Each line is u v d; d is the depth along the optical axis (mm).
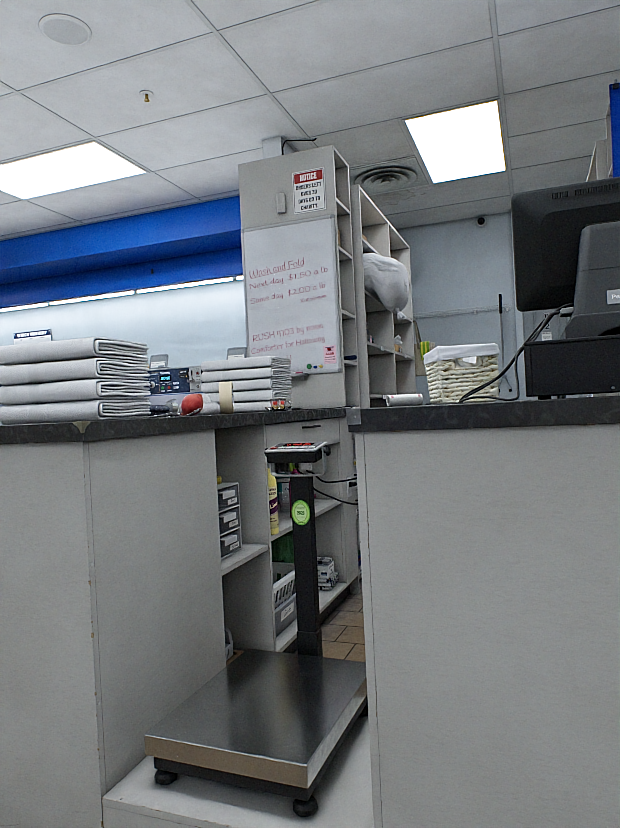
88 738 1409
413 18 2776
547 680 1057
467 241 5865
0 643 1498
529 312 5586
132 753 1513
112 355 1729
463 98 3531
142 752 1550
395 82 3319
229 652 2284
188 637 1773
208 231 5031
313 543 1874
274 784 1319
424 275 6019
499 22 2836
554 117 3826
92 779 1408
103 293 6038
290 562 2948
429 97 3500
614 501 1012
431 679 1128
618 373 1088
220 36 2833
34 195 4700
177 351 7045
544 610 1055
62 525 1420
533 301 1411
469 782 1109
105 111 3481
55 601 1433
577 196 1322
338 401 3474
